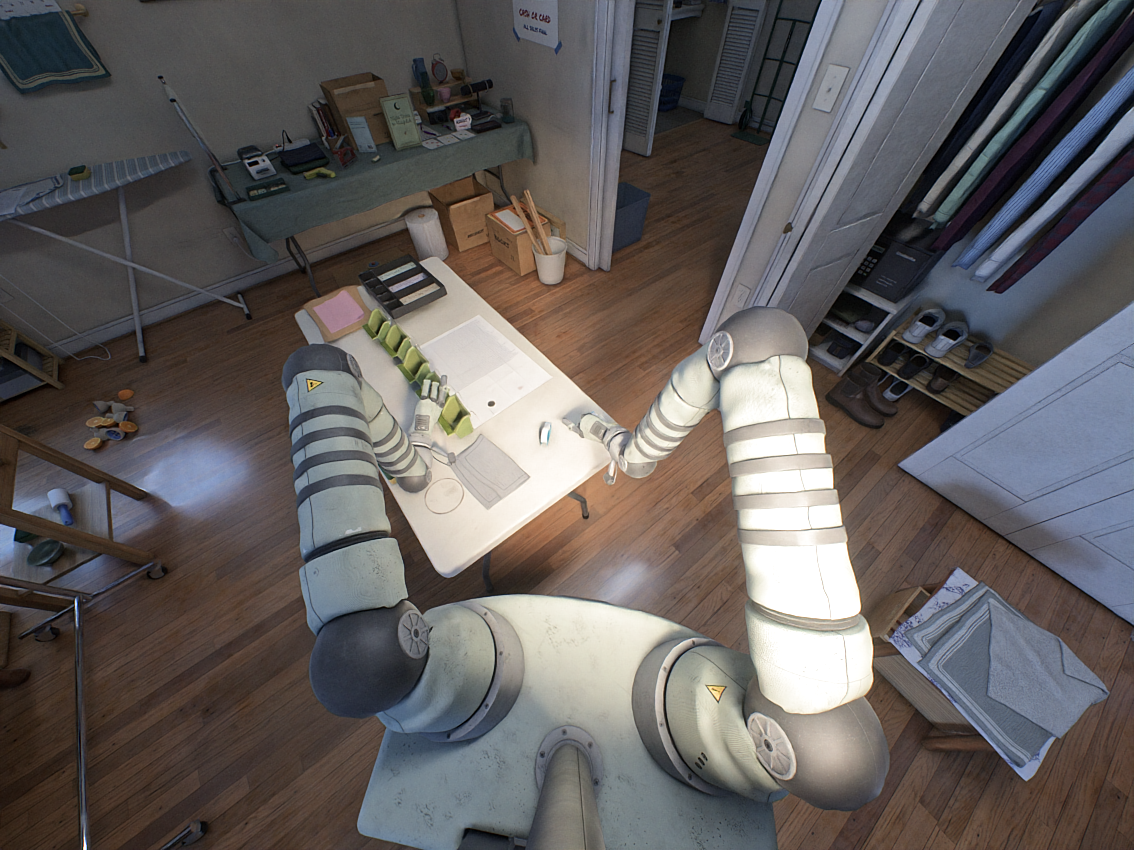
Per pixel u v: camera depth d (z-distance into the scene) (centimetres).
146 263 235.0
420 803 47.5
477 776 48.9
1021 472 140.5
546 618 59.4
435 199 278.6
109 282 230.1
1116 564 131.8
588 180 234.6
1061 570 146.1
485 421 108.7
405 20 236.2
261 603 151.5
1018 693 102.4
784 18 346.1
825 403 201.1
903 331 183.3
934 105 101.9
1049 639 109.3
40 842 112.9
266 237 203.9
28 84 166.1
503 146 248.7
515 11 210.2
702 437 191.0
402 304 130.9
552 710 52.7
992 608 114.4
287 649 141.8
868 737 32.4
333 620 40.0
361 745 125.0
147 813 116.4
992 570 150.5
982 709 101.1
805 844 108.9
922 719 124.4
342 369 54.9
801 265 130.2
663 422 59.6
